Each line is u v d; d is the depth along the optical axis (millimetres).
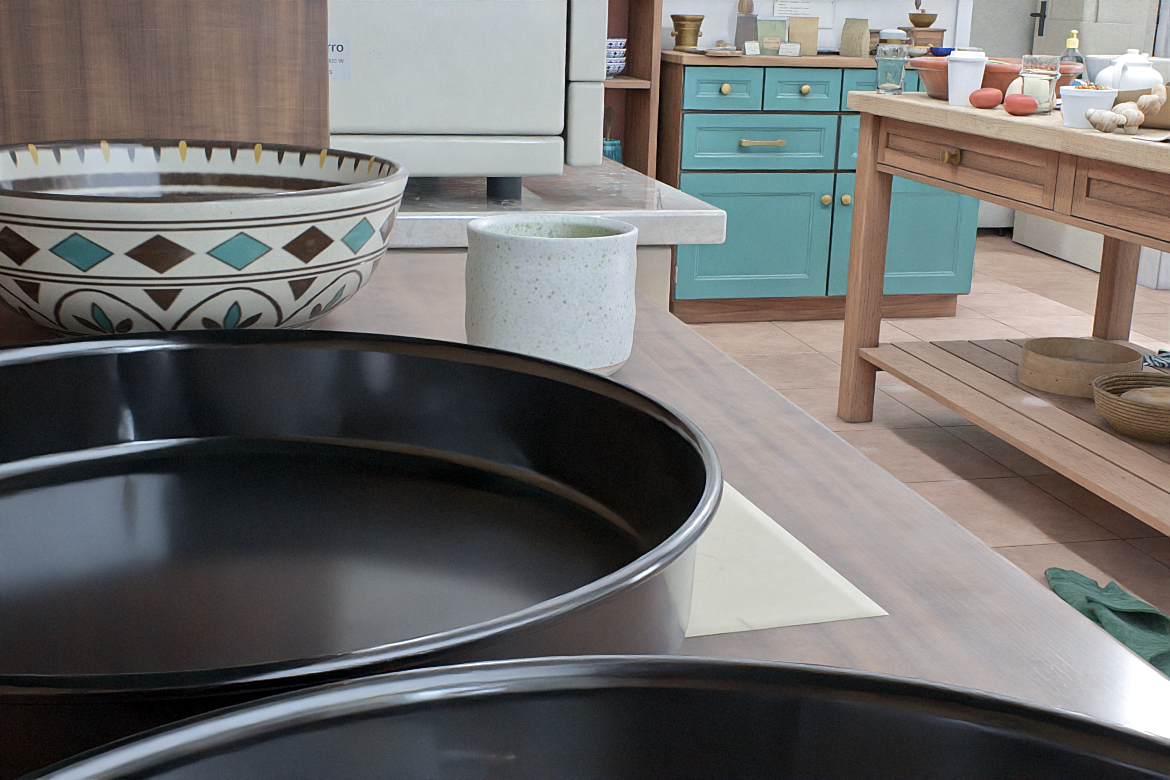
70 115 892
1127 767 268
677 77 4645
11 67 877
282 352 559
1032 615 442
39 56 879
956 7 5193
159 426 556
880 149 3577
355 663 290
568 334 668
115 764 253
